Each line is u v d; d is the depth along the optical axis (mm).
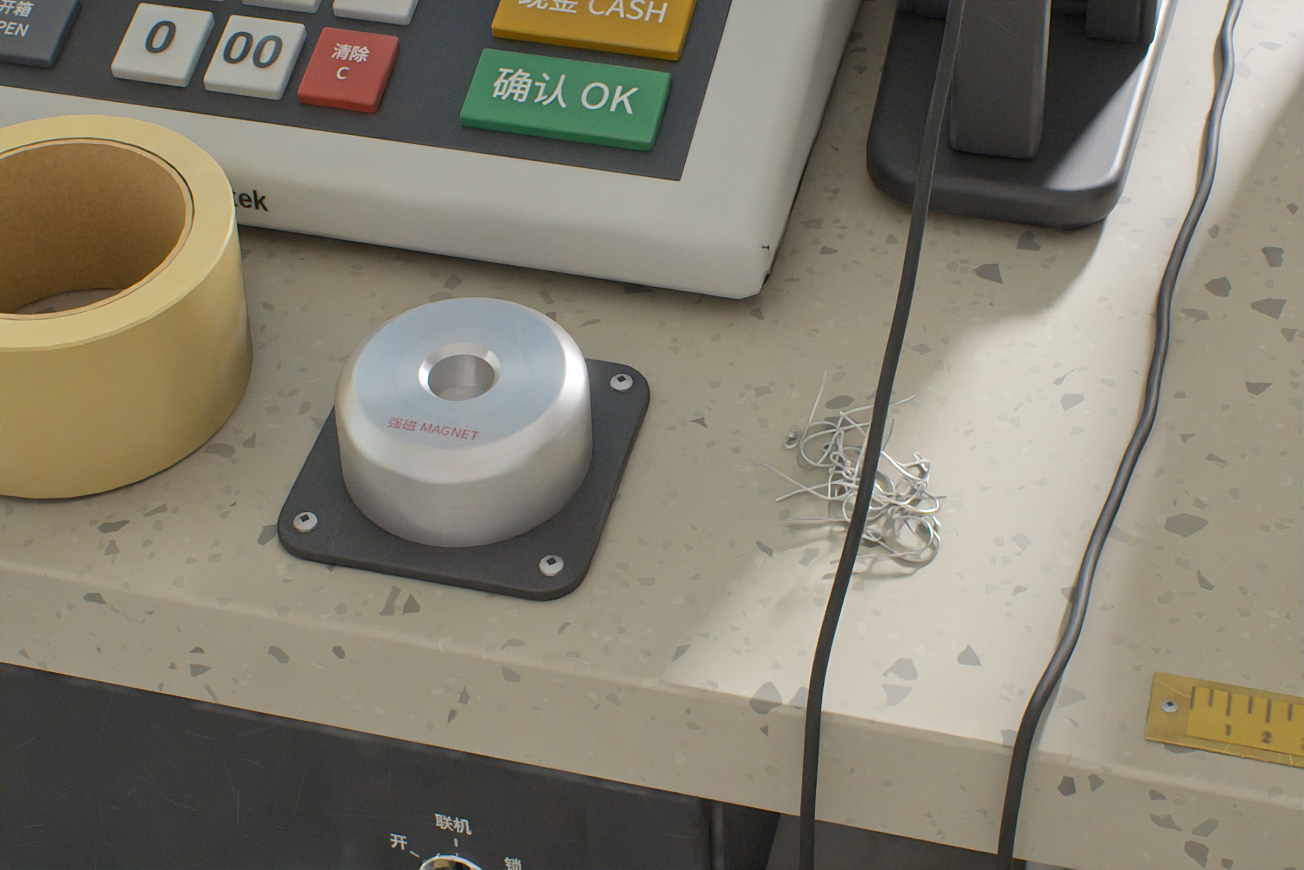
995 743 665
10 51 839
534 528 721
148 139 780
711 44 819
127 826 781
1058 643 689
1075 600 691
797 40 818
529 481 711
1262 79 871
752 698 678
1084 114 831
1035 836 677
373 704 715
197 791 763
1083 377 765
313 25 839
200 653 722
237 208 816
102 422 728
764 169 789
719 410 760
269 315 798
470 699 704
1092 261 804
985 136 812
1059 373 767
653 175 790
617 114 799
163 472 748
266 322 796
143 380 728
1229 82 864
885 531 721
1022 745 658
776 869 1102
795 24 821
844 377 769
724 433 753
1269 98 863
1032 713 661
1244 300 788
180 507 738
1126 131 825
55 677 751
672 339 784
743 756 689
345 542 719
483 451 705
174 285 729
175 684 732
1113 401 757
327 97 815
